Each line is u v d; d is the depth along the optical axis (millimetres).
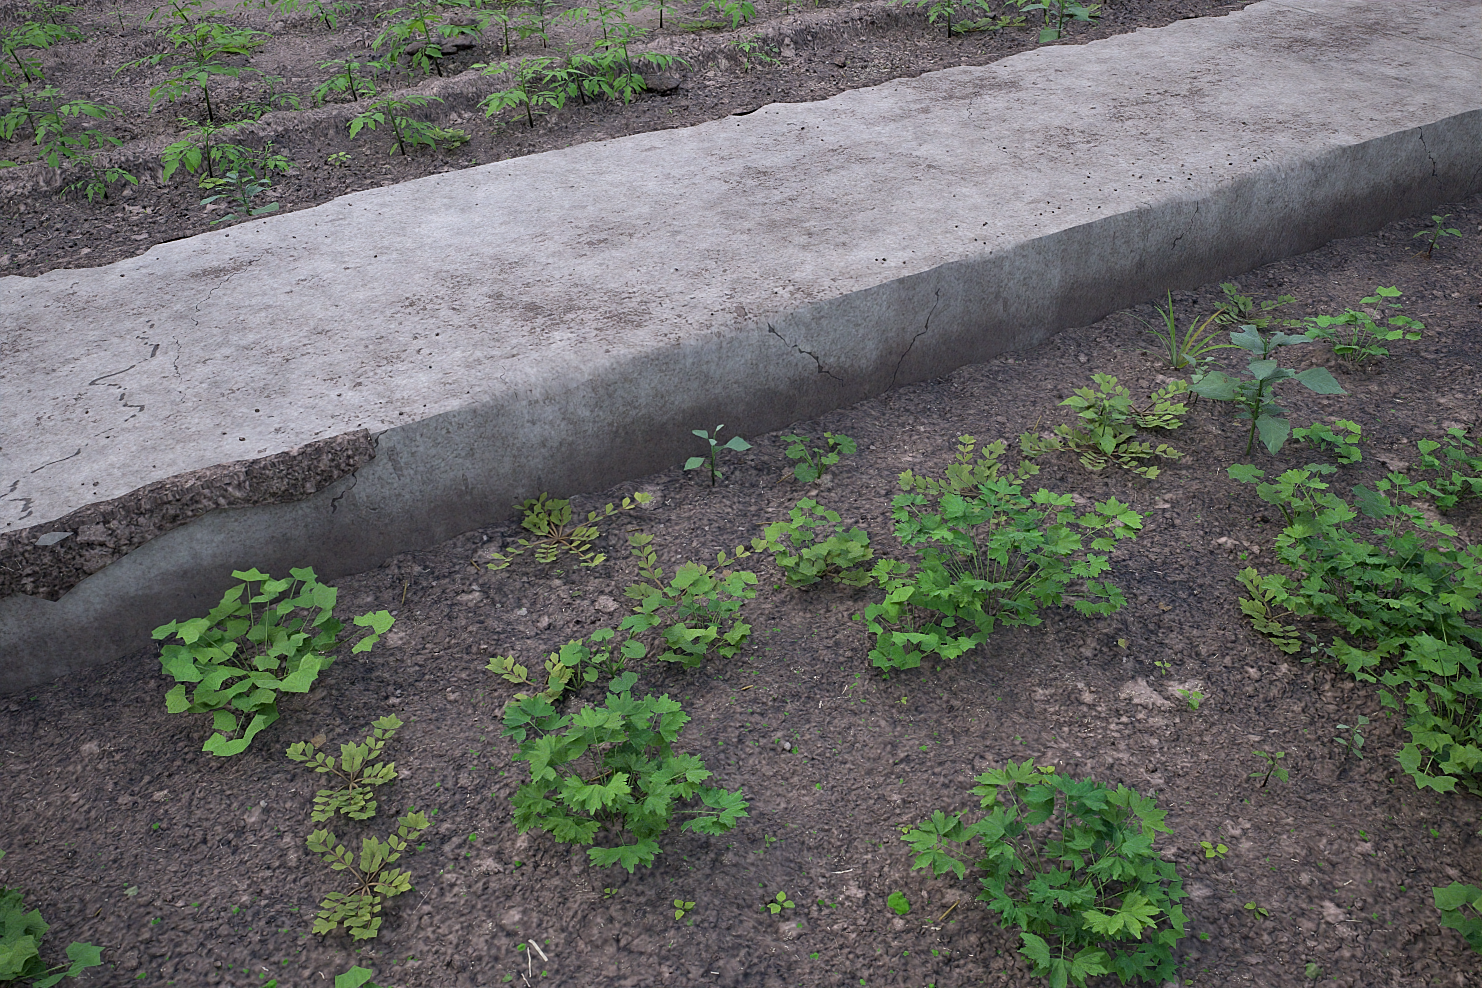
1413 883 779
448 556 1128
